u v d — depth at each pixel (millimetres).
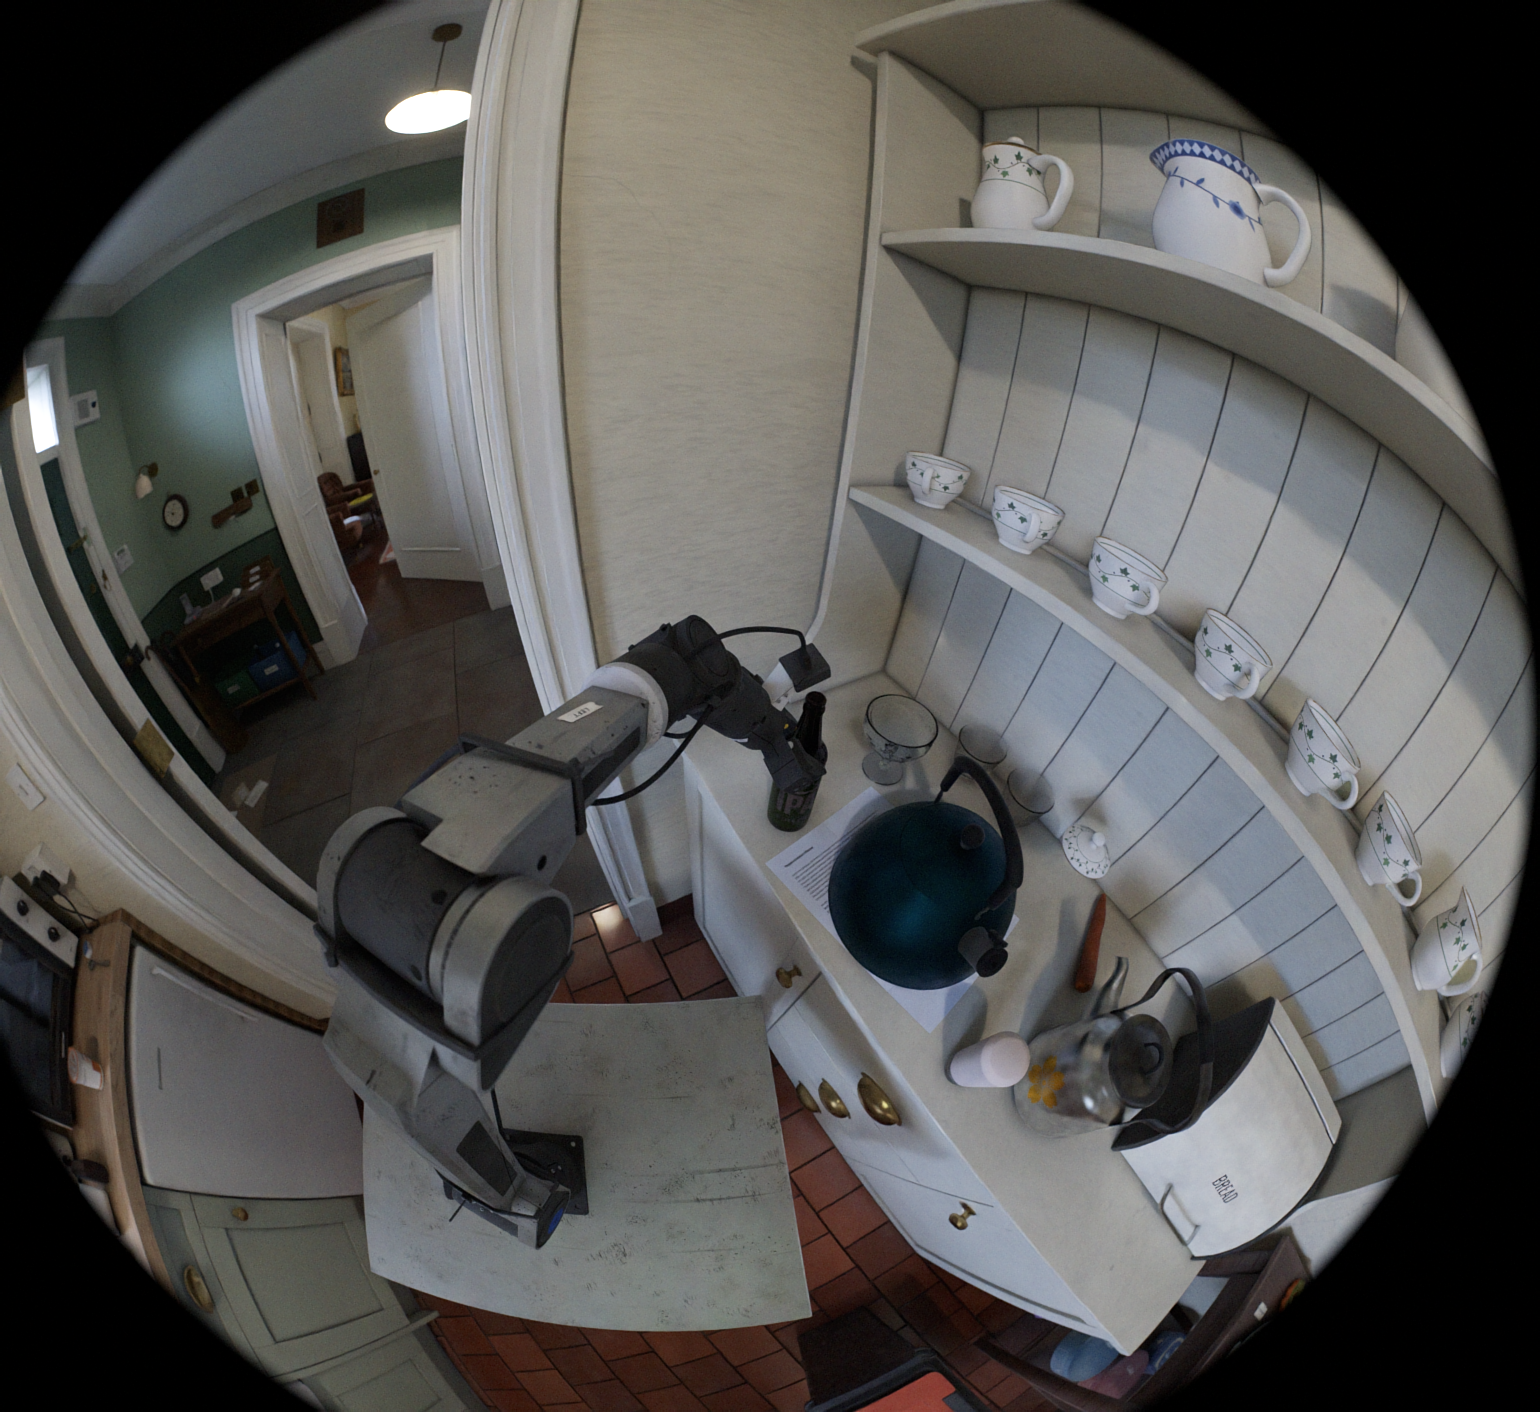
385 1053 101
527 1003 130
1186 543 305
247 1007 525
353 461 3989
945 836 440
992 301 360
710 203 260
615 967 1226
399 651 2321
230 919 471
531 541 448
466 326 301
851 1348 290
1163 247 105
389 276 1128
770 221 294
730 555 602
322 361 2790
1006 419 445
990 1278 286
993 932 366
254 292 585
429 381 1872
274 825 1376
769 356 425
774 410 480
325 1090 625
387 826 142
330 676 2140
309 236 575
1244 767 209
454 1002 105
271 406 1106
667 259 298
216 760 1493
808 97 157
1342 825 147
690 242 290
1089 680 483
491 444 360
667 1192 273
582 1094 339
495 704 2018
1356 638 137
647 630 618
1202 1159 143
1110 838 498
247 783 1496
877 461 527
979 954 366
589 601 543
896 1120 430
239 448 1102
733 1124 330
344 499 3715
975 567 595
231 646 1661
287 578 1724
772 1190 278
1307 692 208
